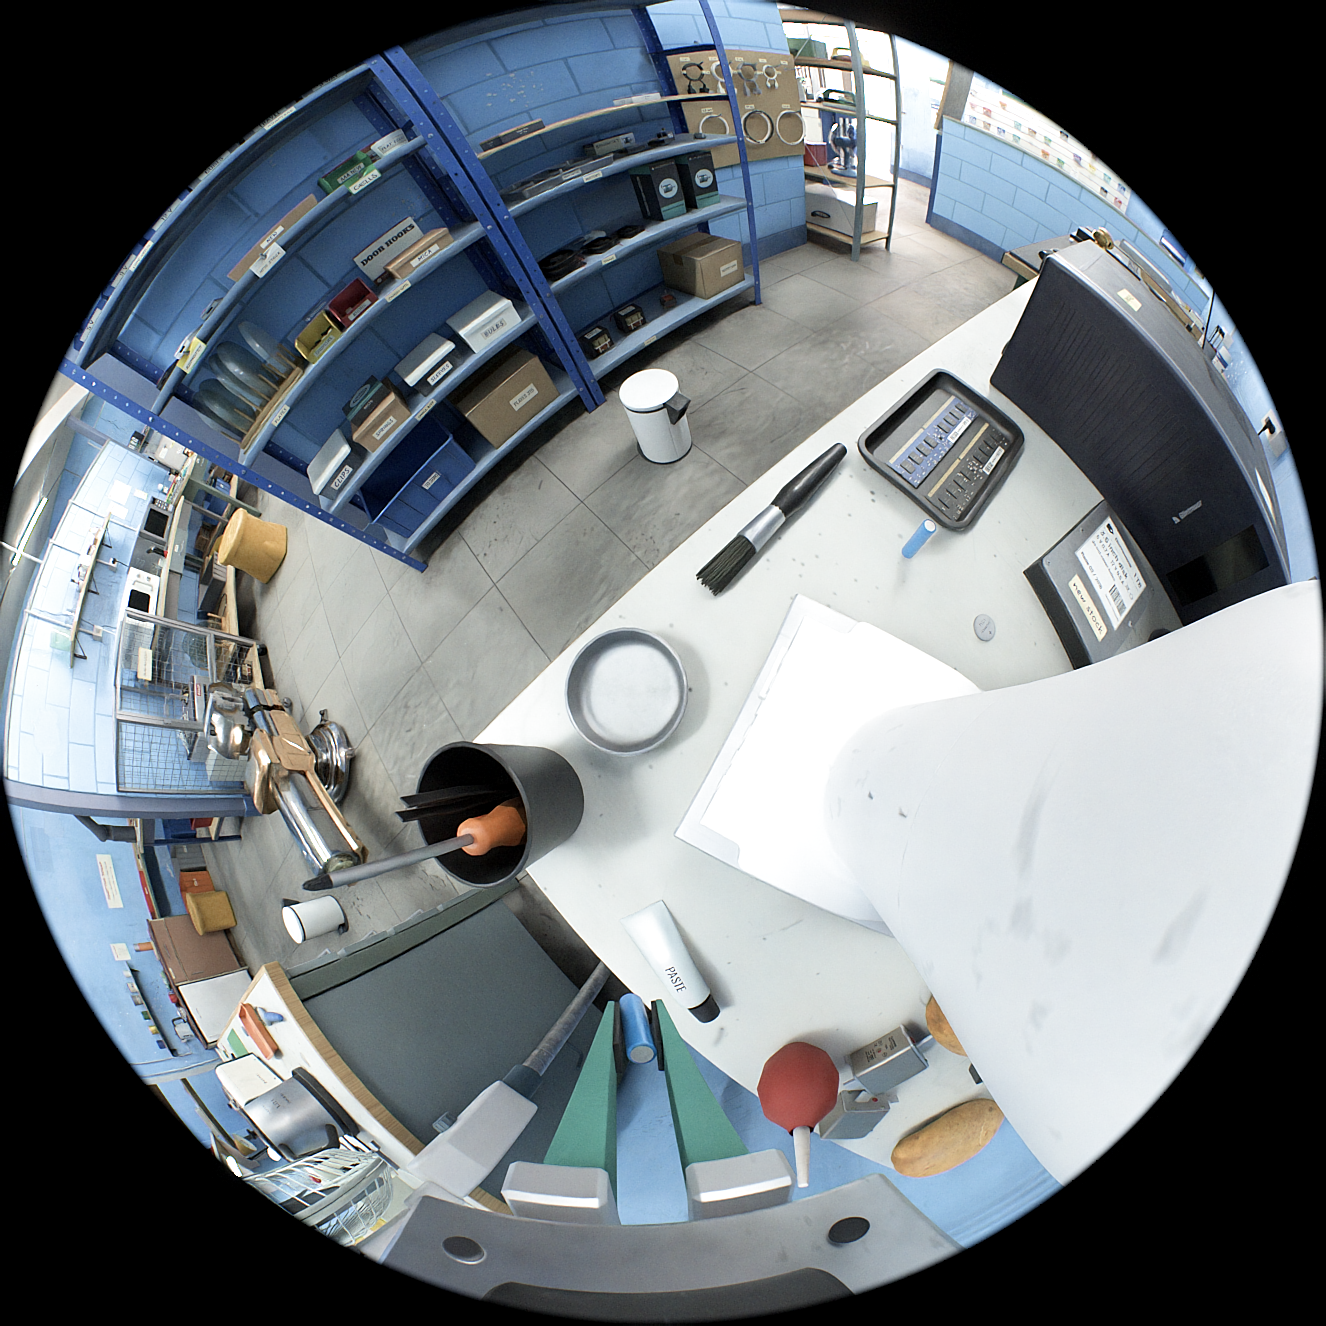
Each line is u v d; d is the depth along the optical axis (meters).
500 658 1.239
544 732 0.288
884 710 0.154
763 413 1.195
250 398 0.604
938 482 0.249
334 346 0.561
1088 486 0.217
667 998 0.234
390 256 0.545
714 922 0.240
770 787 0.166
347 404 0.811
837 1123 0.152
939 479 0.252
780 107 0.455
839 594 0.260
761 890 0.238
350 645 1.427
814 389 1.174
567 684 0.264
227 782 1.296
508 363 1.050
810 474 0.259
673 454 1.187
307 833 0.866
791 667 0.173
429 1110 0.316
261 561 1.594
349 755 1.279
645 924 0.246
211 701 0.909
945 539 0.248
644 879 0.255
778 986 0.220
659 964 0.228
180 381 0.338
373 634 1.399
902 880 0.064
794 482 0.260
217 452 0.487
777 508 0.261
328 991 0.388
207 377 0.423
